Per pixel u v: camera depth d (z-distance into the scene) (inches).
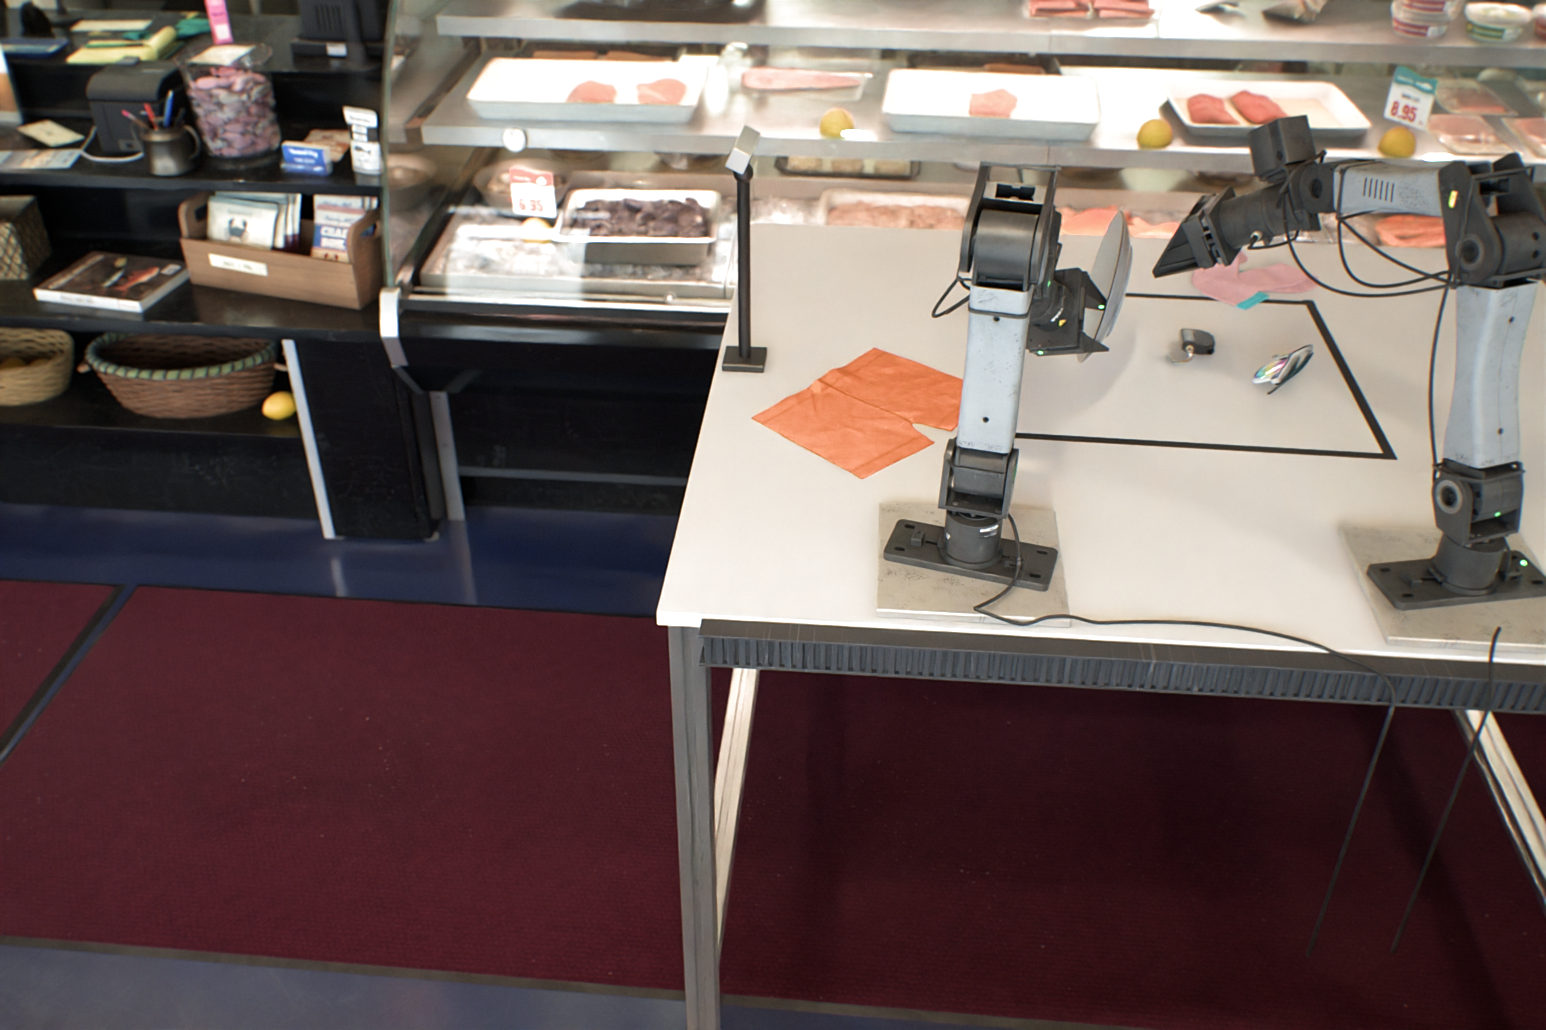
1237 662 58.42
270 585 117.08
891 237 94.05
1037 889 90.72
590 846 93.46
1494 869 92.38
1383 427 74.02
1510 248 55.03
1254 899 90.18
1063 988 84.48
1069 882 91.22
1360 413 75.21
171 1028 82.05
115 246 118.74
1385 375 78.72
